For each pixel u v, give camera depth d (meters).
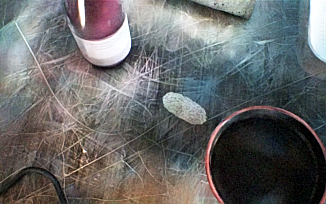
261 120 0.352
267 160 0.365
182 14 0.441
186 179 0.371
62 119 0.394
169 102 0.382
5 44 0.427
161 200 0.363
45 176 0.368
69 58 0.421
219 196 0.312
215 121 0.393
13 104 0.401
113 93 0.405
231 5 0.417
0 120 0.394
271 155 0.366
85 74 0.413
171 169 0.374
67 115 0.396
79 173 0.373
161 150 0.382
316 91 0.405
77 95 0.404
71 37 0.431
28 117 0.395
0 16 0.441
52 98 0.403
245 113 0.337
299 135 0.340
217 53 0.422
